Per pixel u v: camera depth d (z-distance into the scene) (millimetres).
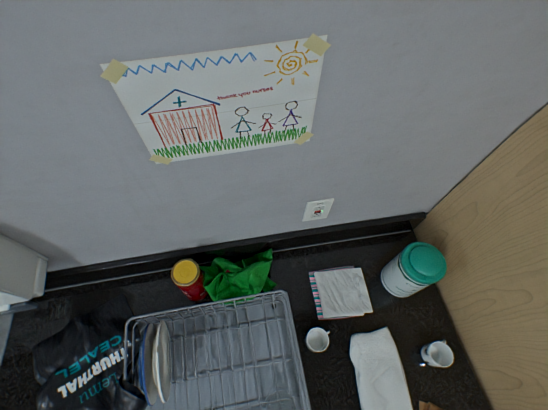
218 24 405
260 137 601
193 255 1016
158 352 864
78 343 959
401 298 1054
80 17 376
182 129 550
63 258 922
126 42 407
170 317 1019
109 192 679
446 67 534
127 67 434
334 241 1127
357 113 592
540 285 737
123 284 1063
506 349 862
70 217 740
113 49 412
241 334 1000
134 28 394
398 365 964
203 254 1024
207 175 682
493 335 893
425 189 927
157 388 815
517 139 729
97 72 436
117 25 388
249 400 931
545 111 670
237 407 924
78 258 940
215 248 1010
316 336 998
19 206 672
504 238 800
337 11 417
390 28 453
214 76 468
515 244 774
